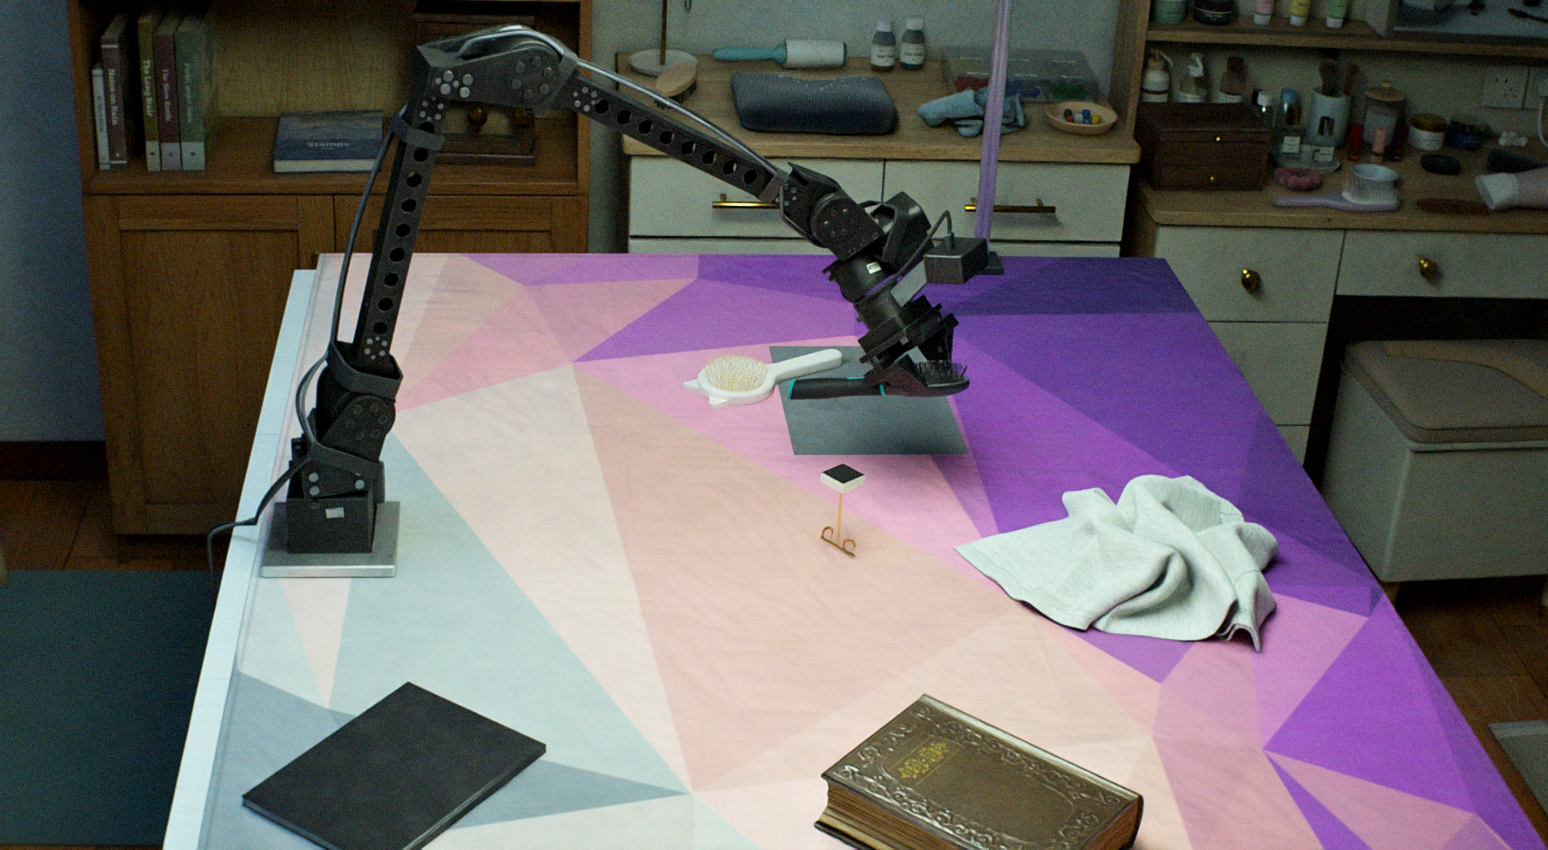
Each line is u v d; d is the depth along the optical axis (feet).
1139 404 8.802
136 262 11.543
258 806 6.110
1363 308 13.680
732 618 7.198
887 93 11.977
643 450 8.220
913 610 7.303
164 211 11.398
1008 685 6.927
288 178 11.447
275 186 11.400
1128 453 8.410
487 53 6.920
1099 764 6.564
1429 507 12.076
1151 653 7.137
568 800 6.268
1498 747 11.505
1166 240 11.714
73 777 10.583
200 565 12.480
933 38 12.562
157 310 11.686
